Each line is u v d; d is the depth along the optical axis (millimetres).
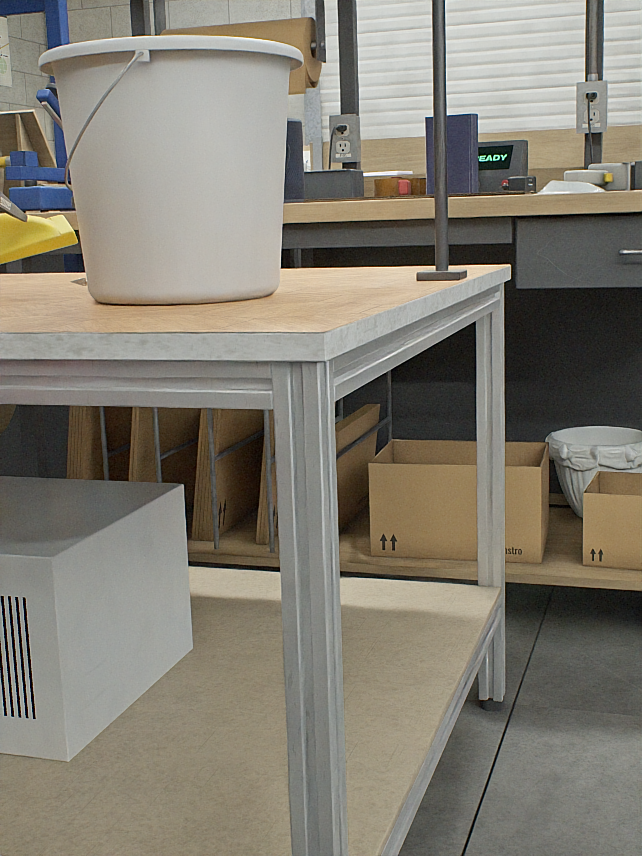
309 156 5233
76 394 1000
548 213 2051
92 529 1441
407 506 2358
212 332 941
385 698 1523
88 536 1409
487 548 1962
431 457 2579
